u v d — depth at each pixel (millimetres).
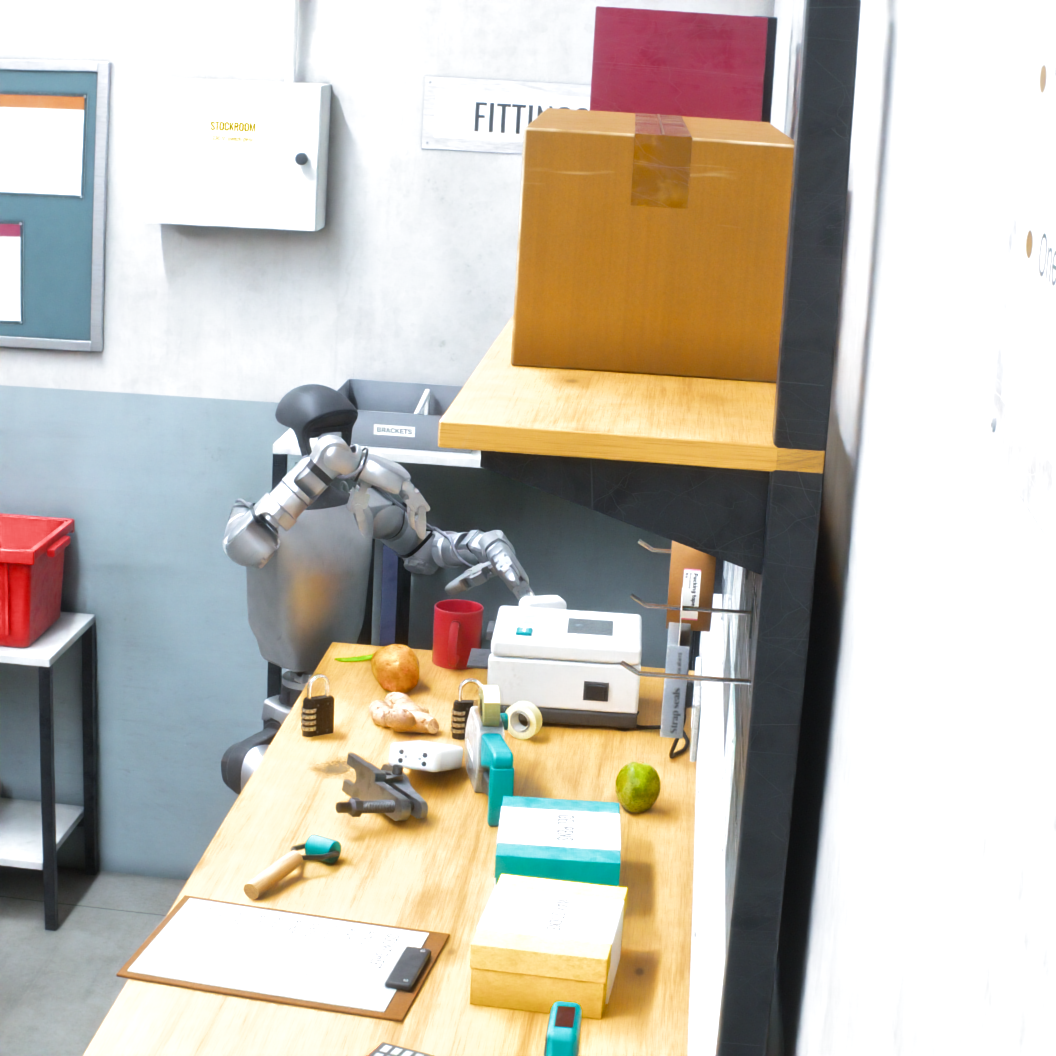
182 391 4402
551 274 1713
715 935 2089
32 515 4496
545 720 3145
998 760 761
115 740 4609
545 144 1687
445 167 4243
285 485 3230
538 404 1570
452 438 1490
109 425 4433
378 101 4221
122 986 4135
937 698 950
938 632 965
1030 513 733
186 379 4395
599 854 2485
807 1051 1490
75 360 4404
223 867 2560
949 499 961
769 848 1546
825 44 1401
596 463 1502
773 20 3134
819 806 1586
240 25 4204
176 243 4326
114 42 4232
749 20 2808
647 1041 2180
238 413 4403
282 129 4138
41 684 4222
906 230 1239
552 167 1691
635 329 1721
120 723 4598
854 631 1408
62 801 4657
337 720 3122
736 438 1486
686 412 1574
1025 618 727
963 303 955
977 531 862
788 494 1480
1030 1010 649
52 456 4460
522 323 1724
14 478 4479
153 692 4573
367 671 3362
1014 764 725
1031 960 656
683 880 2609
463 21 4167
